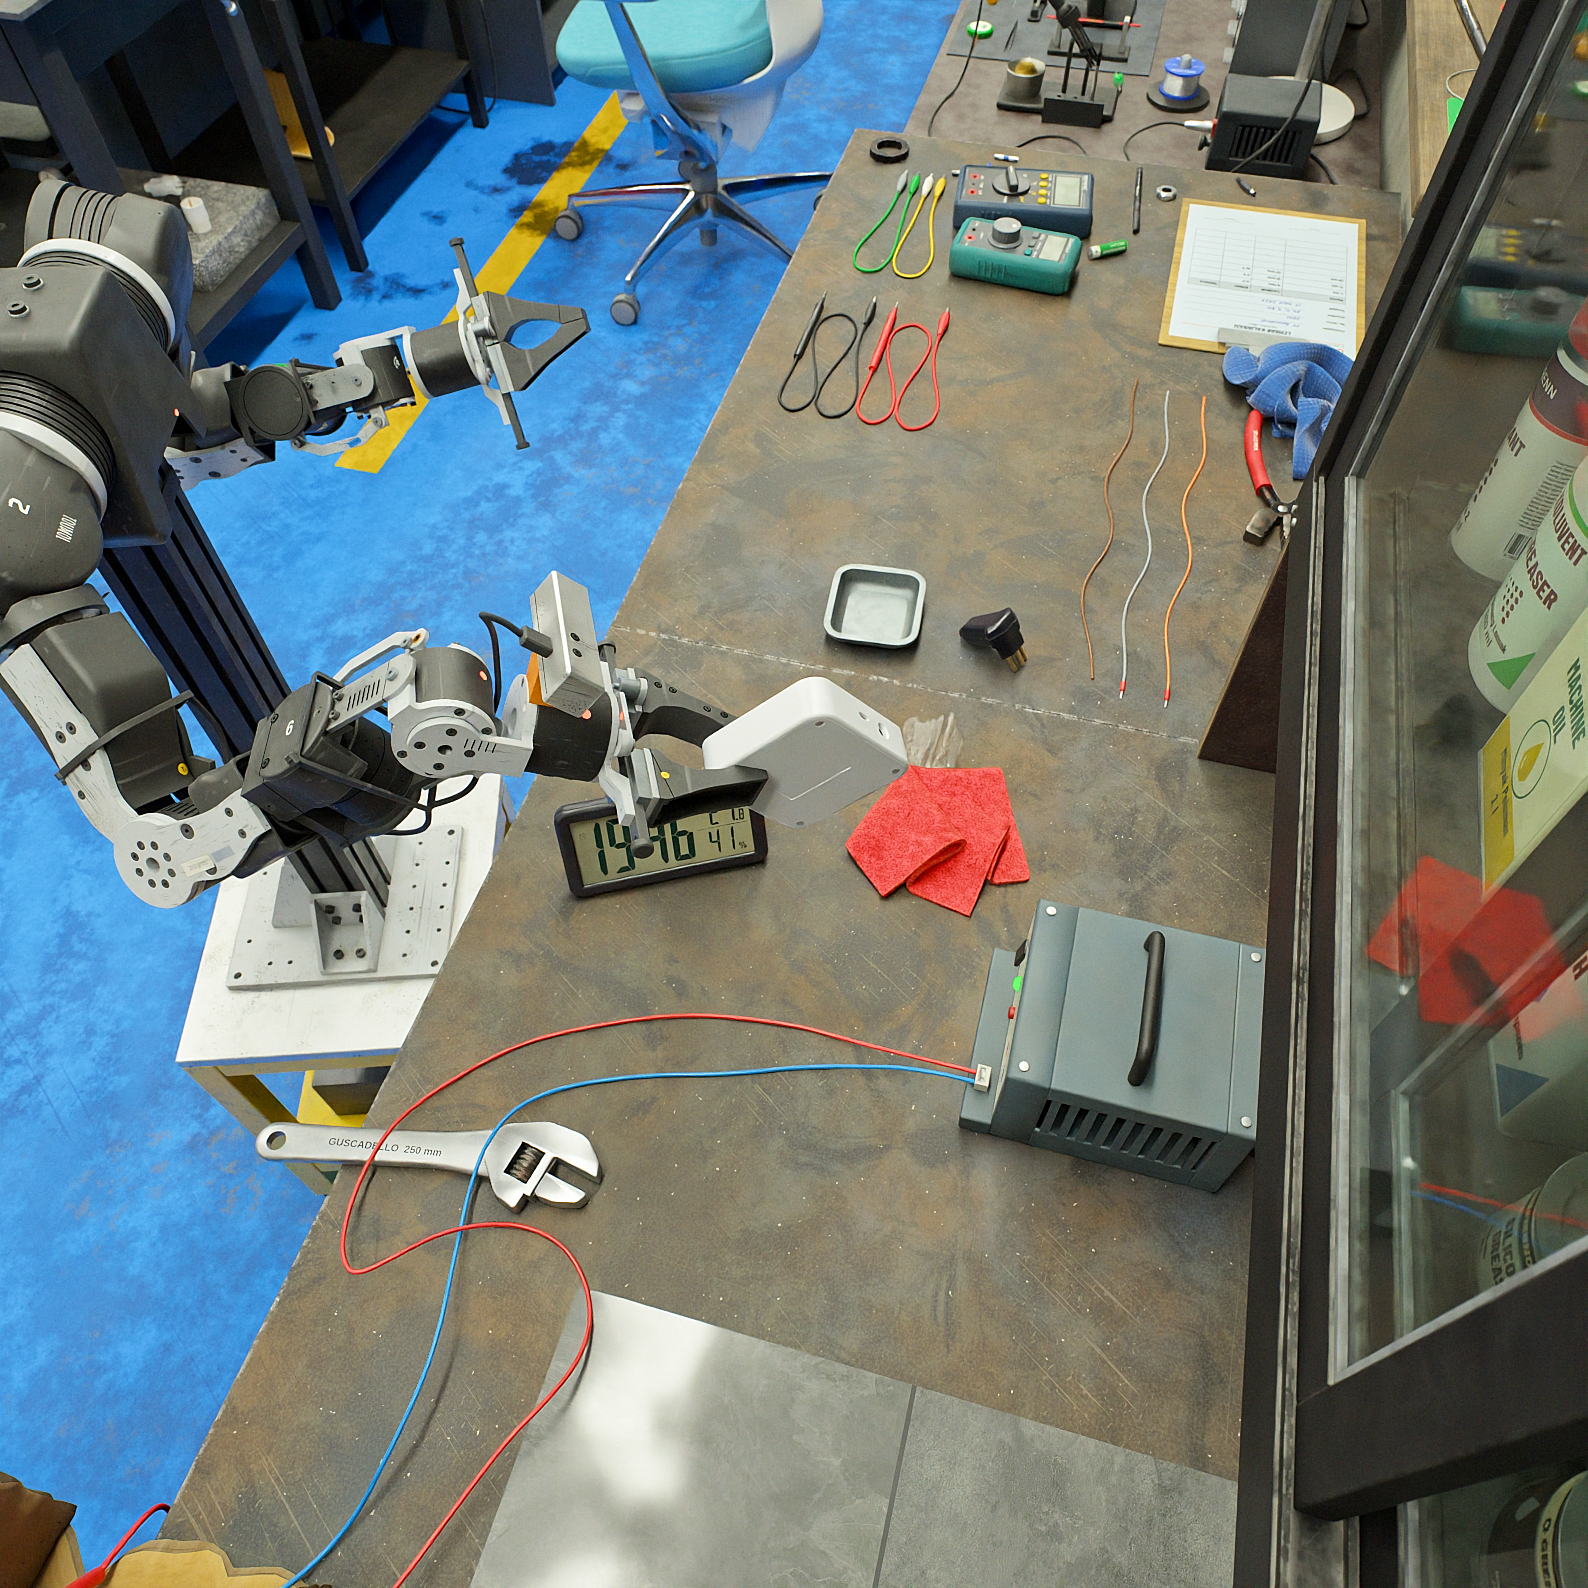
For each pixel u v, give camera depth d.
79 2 2.078
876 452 1.316
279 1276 1.621
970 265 1.484
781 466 1.304
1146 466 1.297
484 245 3.081
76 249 0.851
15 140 3.052
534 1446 0.760
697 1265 0.823
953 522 1.250
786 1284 0.815
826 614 1.148
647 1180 0.857
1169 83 1.878
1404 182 1.650
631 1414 0.770
